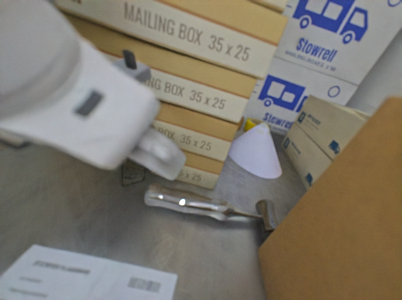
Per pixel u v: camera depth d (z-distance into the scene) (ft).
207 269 0.728
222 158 1.007
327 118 1.511
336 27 1.933
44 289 0.552
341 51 2.038
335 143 1.334
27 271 0.575
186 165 1.058
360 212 0.433
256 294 0.704
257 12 0.659
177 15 0.674
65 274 0.592
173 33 0.705
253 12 0.660
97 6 0.673
